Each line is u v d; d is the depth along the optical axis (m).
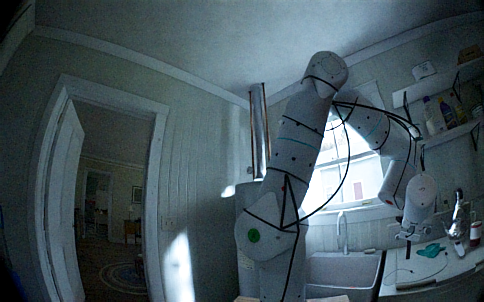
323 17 0.943
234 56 1.351
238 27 1.067
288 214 0.314
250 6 0.897
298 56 1.356
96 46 0.843
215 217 1.377
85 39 0.737
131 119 2.164
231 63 1.430
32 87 0.387
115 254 2.530
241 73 1.565
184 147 1.350
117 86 1.003
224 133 1.709
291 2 0.856
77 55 0.715
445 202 0.547
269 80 1.678
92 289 0.942
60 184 0.770
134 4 0.690
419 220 0.299
